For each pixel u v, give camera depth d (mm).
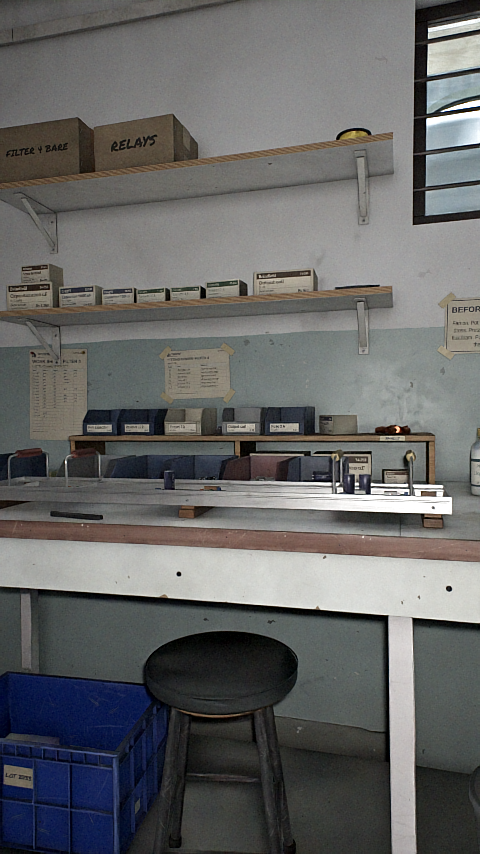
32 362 1927
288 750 1731
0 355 1959
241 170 1567
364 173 1519
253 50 1696
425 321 1602
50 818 1346
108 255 1841
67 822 1337
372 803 1503
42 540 1096
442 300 1587
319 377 1683
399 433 1547
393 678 955
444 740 1635
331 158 1502
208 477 1508
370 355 1644
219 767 1655
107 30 1811
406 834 960
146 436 1610
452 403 1592
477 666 1604
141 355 1826
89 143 1694
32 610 1893
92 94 1833
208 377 1770
